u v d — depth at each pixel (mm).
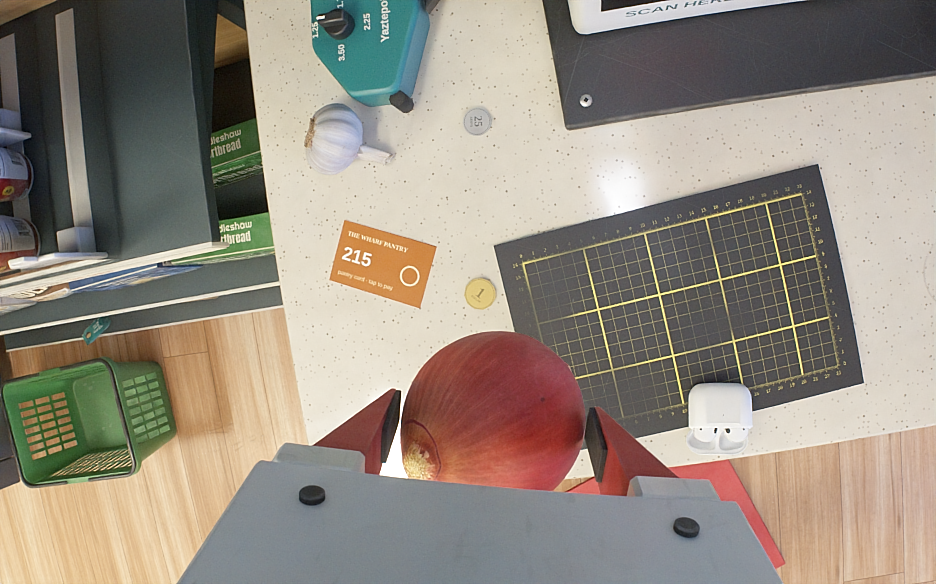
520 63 503
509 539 130
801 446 479
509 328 519
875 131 452
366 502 139
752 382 481
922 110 443
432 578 117
